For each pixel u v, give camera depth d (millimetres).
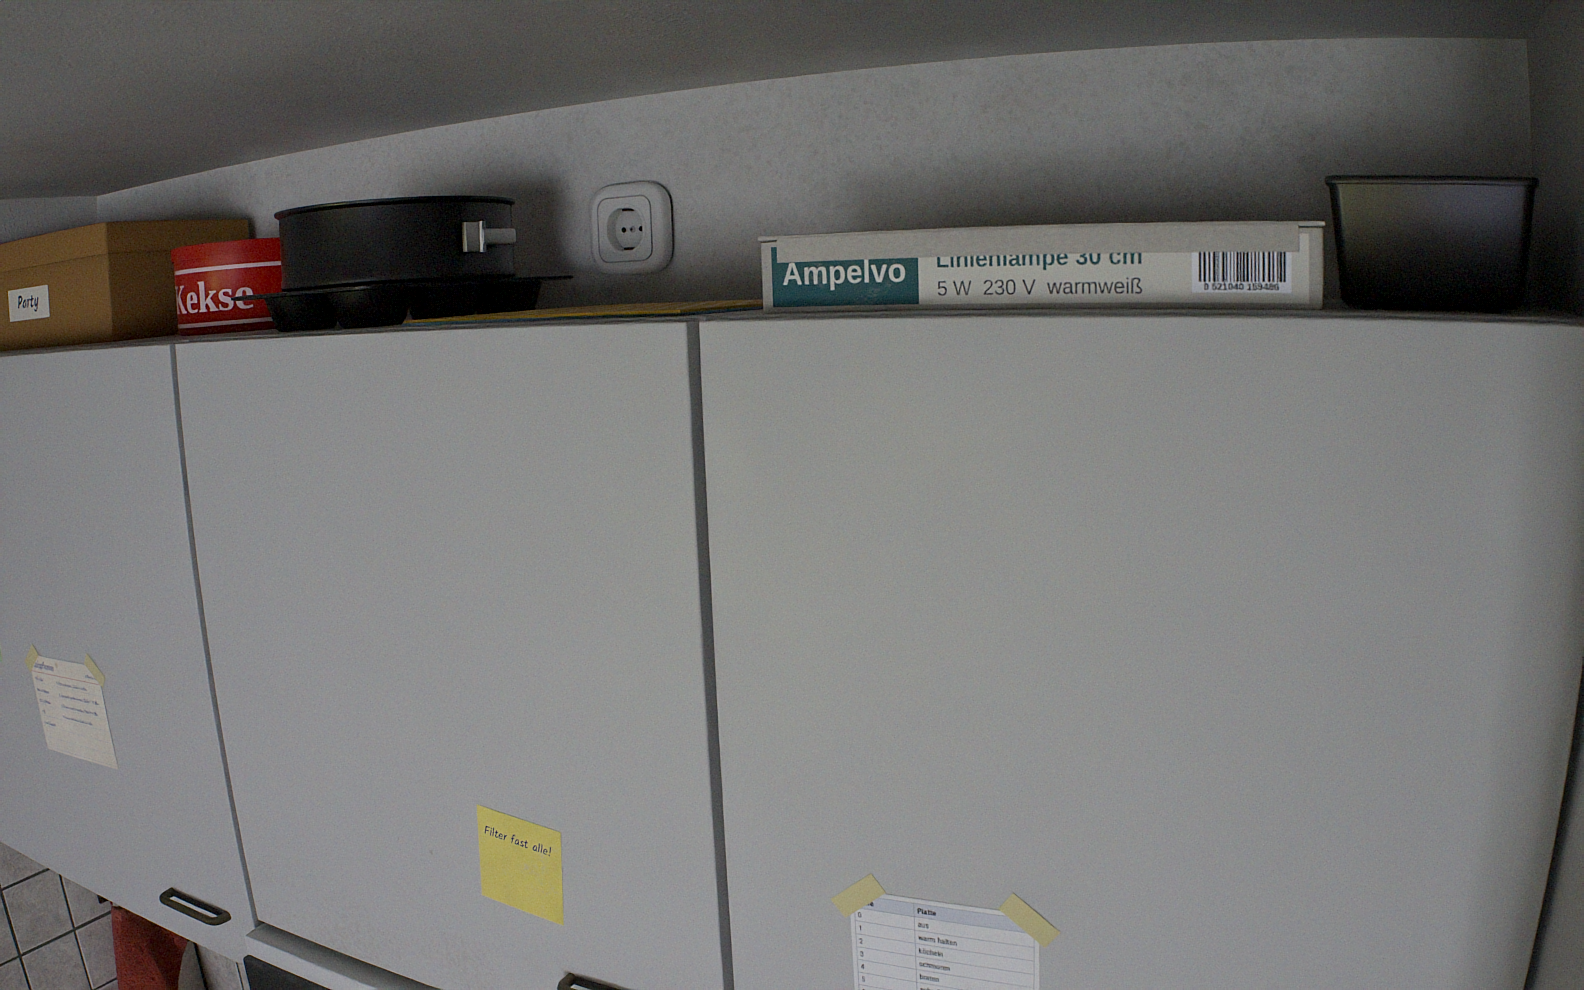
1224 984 635
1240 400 583
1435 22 728
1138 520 616
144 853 1092
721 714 749
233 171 1323
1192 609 611
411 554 842
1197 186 877
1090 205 915
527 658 811
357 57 791
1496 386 526
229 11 616
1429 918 578
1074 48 888
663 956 807
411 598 850
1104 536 625
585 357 747
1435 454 545
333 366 846
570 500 771
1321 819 598
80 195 1417
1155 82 876
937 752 689
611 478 754
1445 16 707
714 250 1064
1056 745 656
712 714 762
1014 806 673
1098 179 909
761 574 719
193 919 1073
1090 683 642
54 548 1069
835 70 978
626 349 733
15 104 765
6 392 1071
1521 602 536
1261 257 612
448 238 921
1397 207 583
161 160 1198
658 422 732
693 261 1075
